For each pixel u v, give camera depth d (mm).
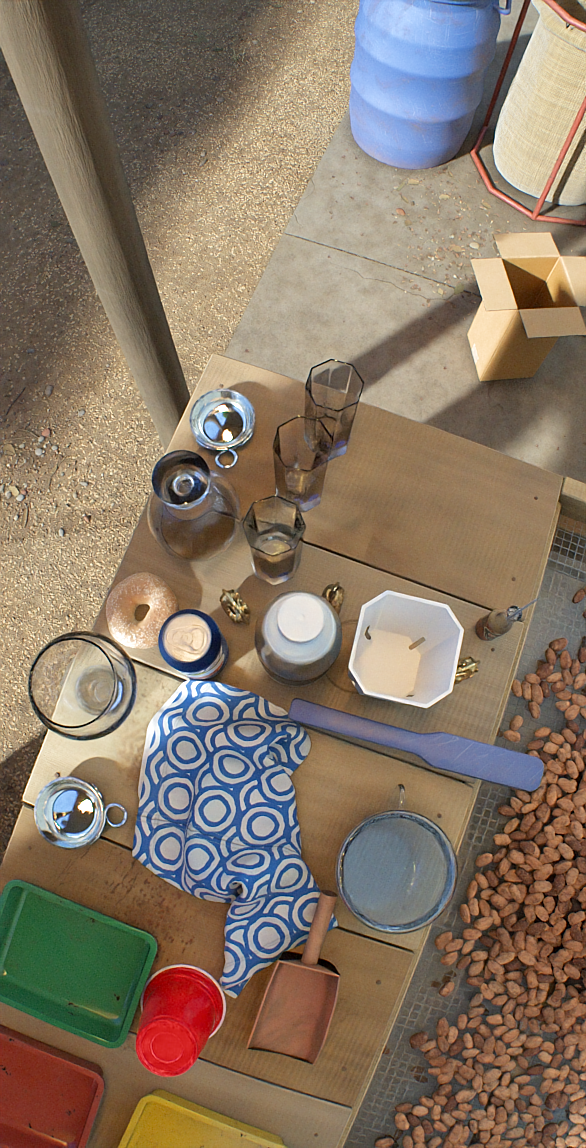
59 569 1677
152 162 1982
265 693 771
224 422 840
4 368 1802
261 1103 665
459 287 1886
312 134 2022
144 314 958
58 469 1737
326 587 762
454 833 740
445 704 773
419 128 1808
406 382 1810
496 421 1791
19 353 1814
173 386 1172
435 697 635
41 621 1646
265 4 2193
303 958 679
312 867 729
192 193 1952
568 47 1454
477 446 846
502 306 1486
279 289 1869
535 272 1586
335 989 663
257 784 731
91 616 1652
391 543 814
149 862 713
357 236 1920
